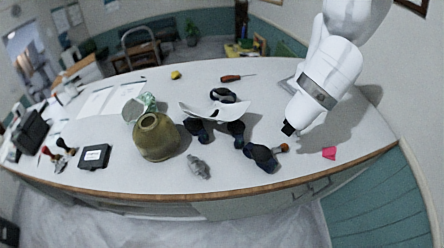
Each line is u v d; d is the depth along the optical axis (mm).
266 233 895
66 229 755
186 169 329
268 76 578
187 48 3301
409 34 177
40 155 334
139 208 703
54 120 481
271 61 675
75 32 2216
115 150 366
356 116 411
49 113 530
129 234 876
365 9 96
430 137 160
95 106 513
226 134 391
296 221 923
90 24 2570
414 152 234
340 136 361
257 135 384
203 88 534
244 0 2185
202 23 3244
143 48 2405
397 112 326
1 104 601
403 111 294
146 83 590
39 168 297
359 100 472
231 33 3510
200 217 922
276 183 296
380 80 397
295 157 333
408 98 261
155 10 2813
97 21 2586
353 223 516
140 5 2629
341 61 144
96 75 1571
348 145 337
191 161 311
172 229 941
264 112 440
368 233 382
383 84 384
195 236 909
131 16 2781
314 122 404
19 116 426
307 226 877
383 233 288
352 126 382
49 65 2833
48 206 853
